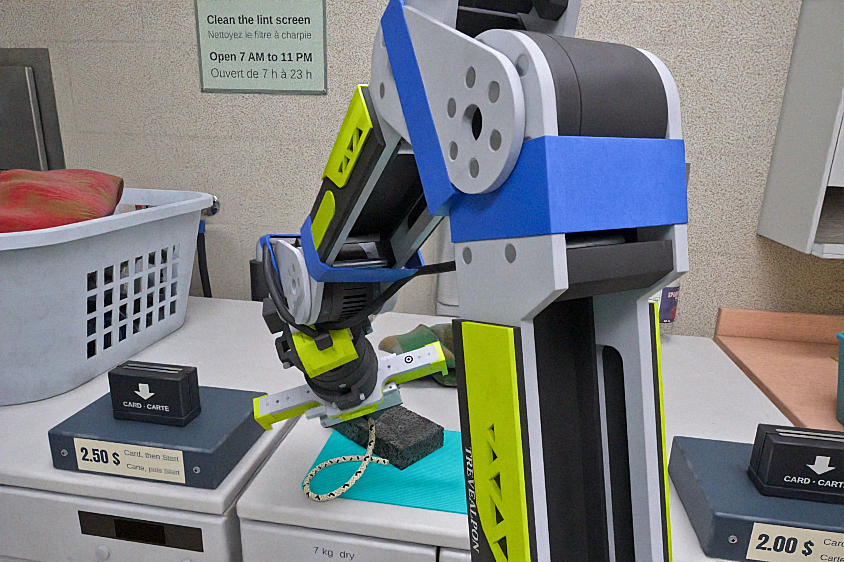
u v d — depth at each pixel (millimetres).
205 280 1281
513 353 168
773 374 975
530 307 164
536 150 154
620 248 167
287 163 1231
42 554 637
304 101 1187
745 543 506
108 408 655
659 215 173
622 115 164
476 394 187
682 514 575
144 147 1275
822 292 1123
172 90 1228
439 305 1171
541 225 155
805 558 500
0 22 1249
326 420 530
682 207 178
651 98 170
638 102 167
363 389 477
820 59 919
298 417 786
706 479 553
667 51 1051
